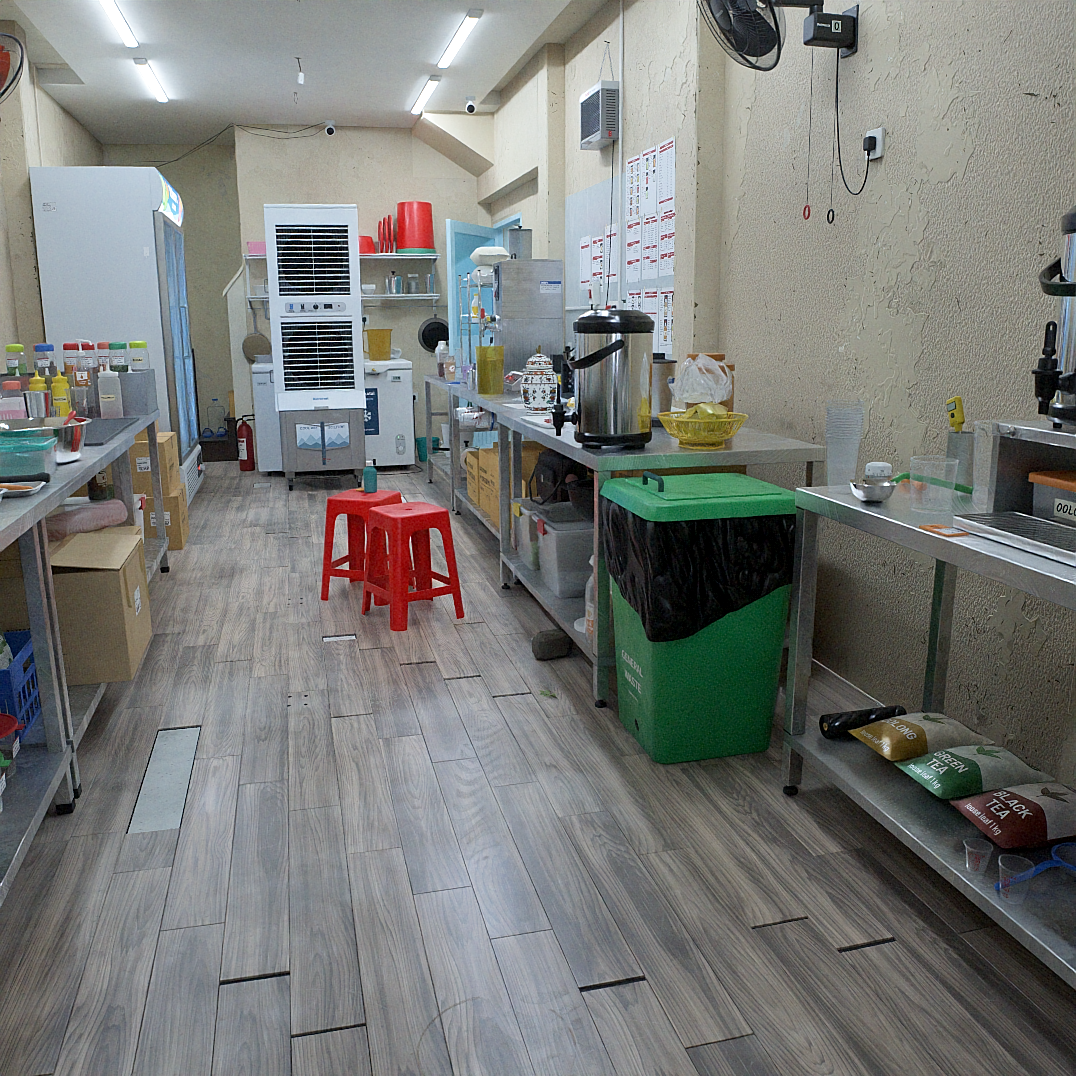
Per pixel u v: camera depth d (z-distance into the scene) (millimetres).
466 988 1739
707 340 3994
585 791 2478
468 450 6249
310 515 5982
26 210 5287
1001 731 2475
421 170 8000
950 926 1895
